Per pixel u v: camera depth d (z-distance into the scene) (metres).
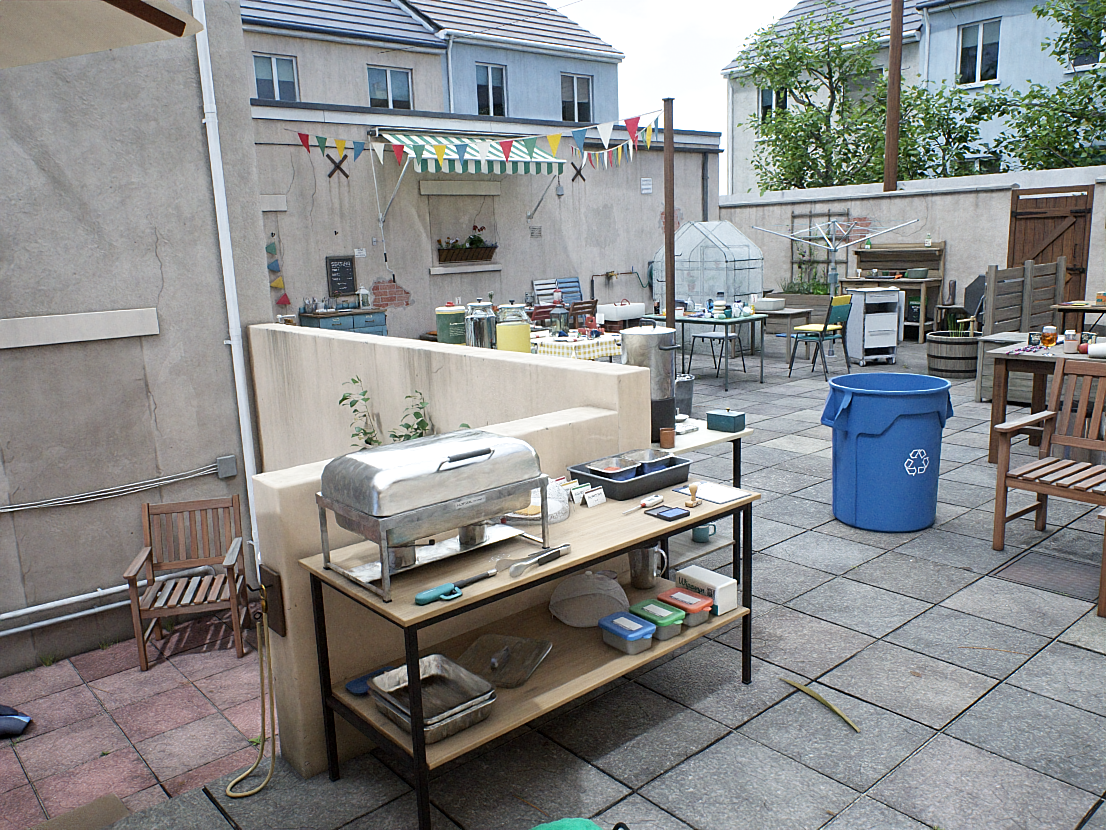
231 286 5.951
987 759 2.726
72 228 5.369
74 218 5.369
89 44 1.535
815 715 3.001
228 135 5.901
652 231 13.835
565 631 3.020
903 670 3.279
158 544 5.792
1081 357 5.502
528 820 2.517
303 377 5.573
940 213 12.049
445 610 2.239
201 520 5.855
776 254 14.122
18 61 1.687
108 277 5.533
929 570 4.205
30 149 5.180
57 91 5.232
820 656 3.407
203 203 5.850
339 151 9.429
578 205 12.762
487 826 2.499
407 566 2.453
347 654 2.793
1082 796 2.539
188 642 5.808
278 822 2.554
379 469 2.290
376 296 10.805
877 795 2.571
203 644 5.772
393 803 2.617
